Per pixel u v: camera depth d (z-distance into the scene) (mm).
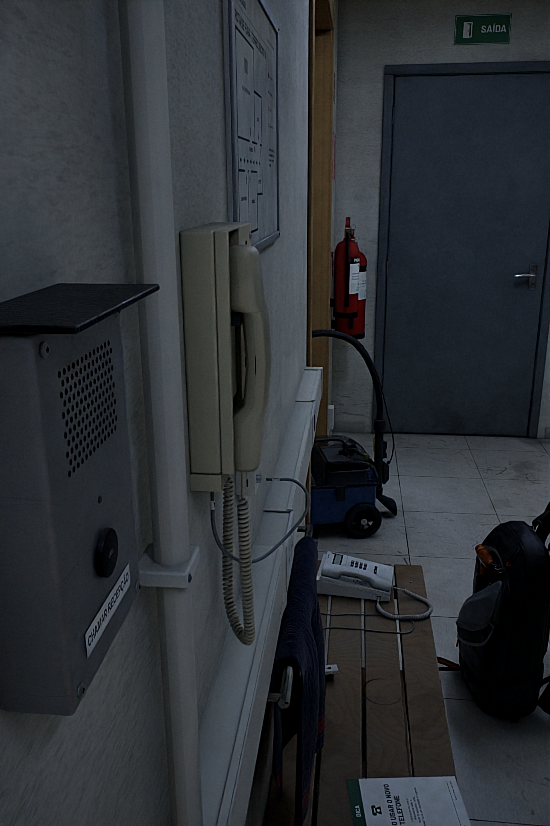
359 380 4539
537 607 2027
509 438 4514
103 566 312
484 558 2119
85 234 373
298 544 1359
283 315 1408
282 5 1244
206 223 670
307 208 1985
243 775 671
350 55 3983
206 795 624
